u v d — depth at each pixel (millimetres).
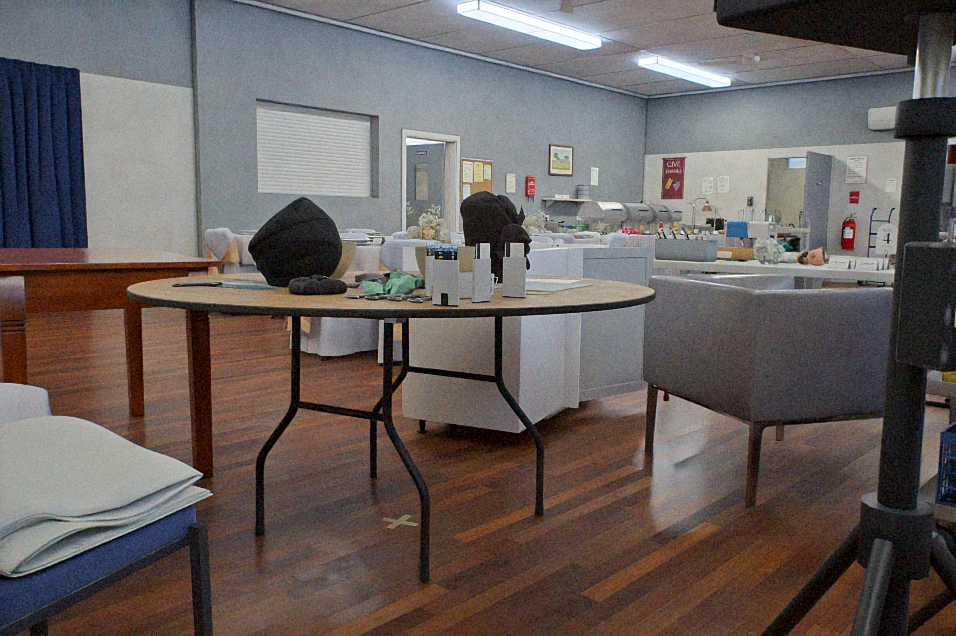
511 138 12304
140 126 8179
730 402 2674
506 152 12248
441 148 11533
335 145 10065
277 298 1858
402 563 2174
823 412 2669
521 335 3192
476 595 1997
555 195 13114
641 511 2592
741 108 13858
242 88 8871
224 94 8719
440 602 1958
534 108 12648
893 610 975
